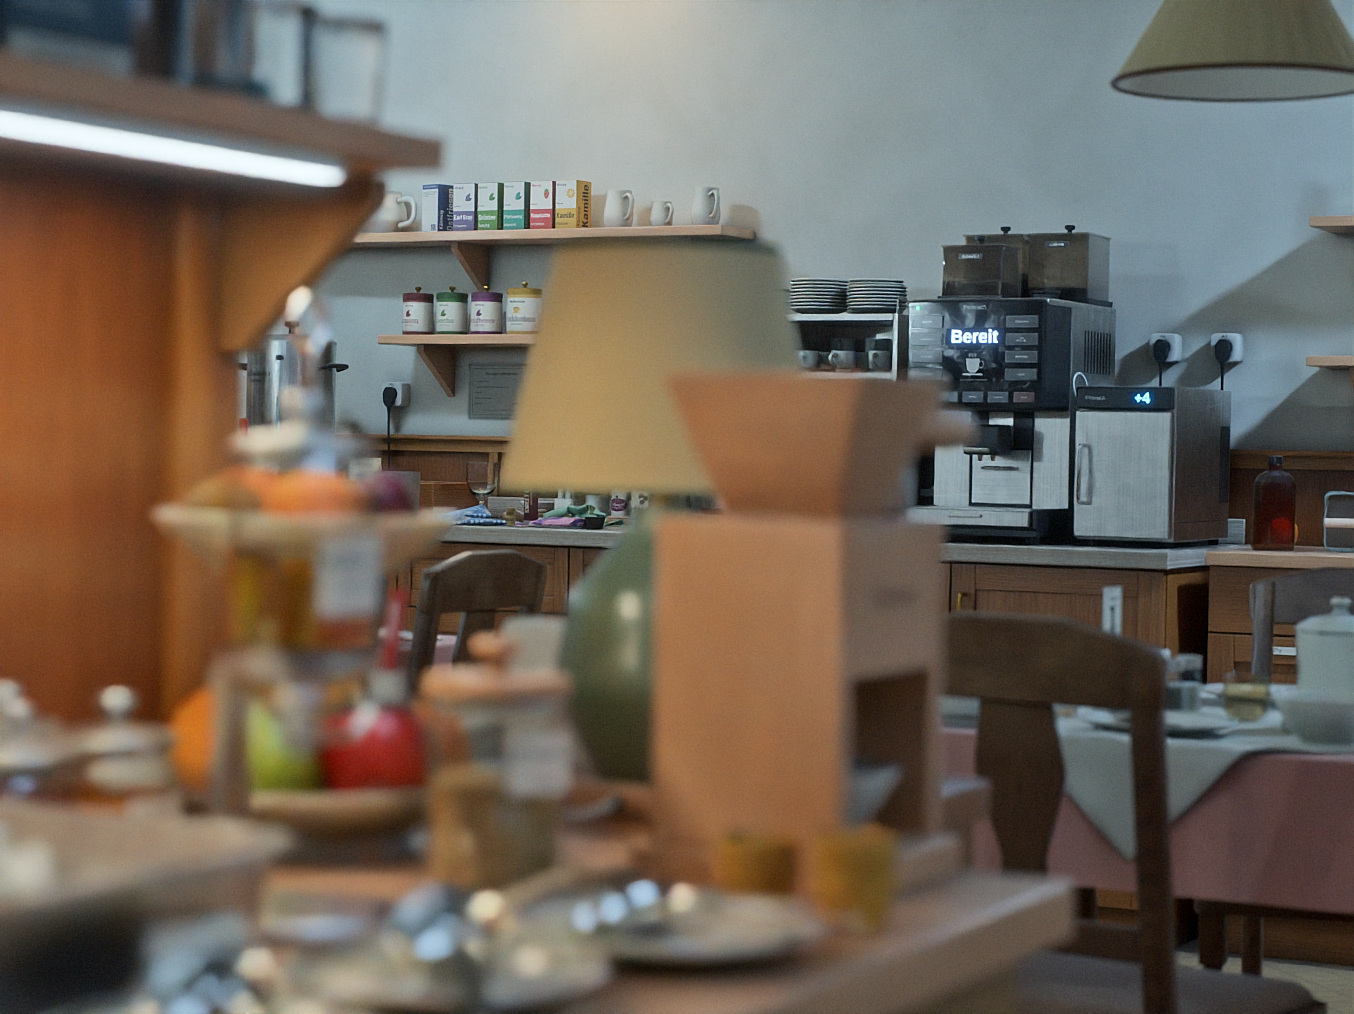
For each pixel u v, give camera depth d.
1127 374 6.654
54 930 1.159
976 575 6.158
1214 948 4.203
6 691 1.584
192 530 1.651
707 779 1.568
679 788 1.576
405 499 1.691
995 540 6.434
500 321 7.387
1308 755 3.304
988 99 6.814
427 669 4.451
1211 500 6.309
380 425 7.694
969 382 6.215
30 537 1.748
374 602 1.417
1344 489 6.401
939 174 6.879
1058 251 6.436
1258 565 5.925
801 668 1.538
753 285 1.860
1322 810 3.260
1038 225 6.756
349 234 1.839
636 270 1.840
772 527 1.545
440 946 1.263
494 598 4.611
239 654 1.395
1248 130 6.502
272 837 1.306
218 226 1.882
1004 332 6.173
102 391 1.807
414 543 1.677
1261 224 6.491
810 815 1.537
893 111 6.936
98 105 1.498
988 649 3.099
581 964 1.257
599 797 1.877
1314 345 6.435
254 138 1.626
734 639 1.558
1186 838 3.338
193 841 1.339
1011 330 6.165
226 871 1.262
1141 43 3.683
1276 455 6.446
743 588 1.555
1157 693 2.977
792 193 7.074
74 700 1.791
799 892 1.541
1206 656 6.242
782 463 1.572
